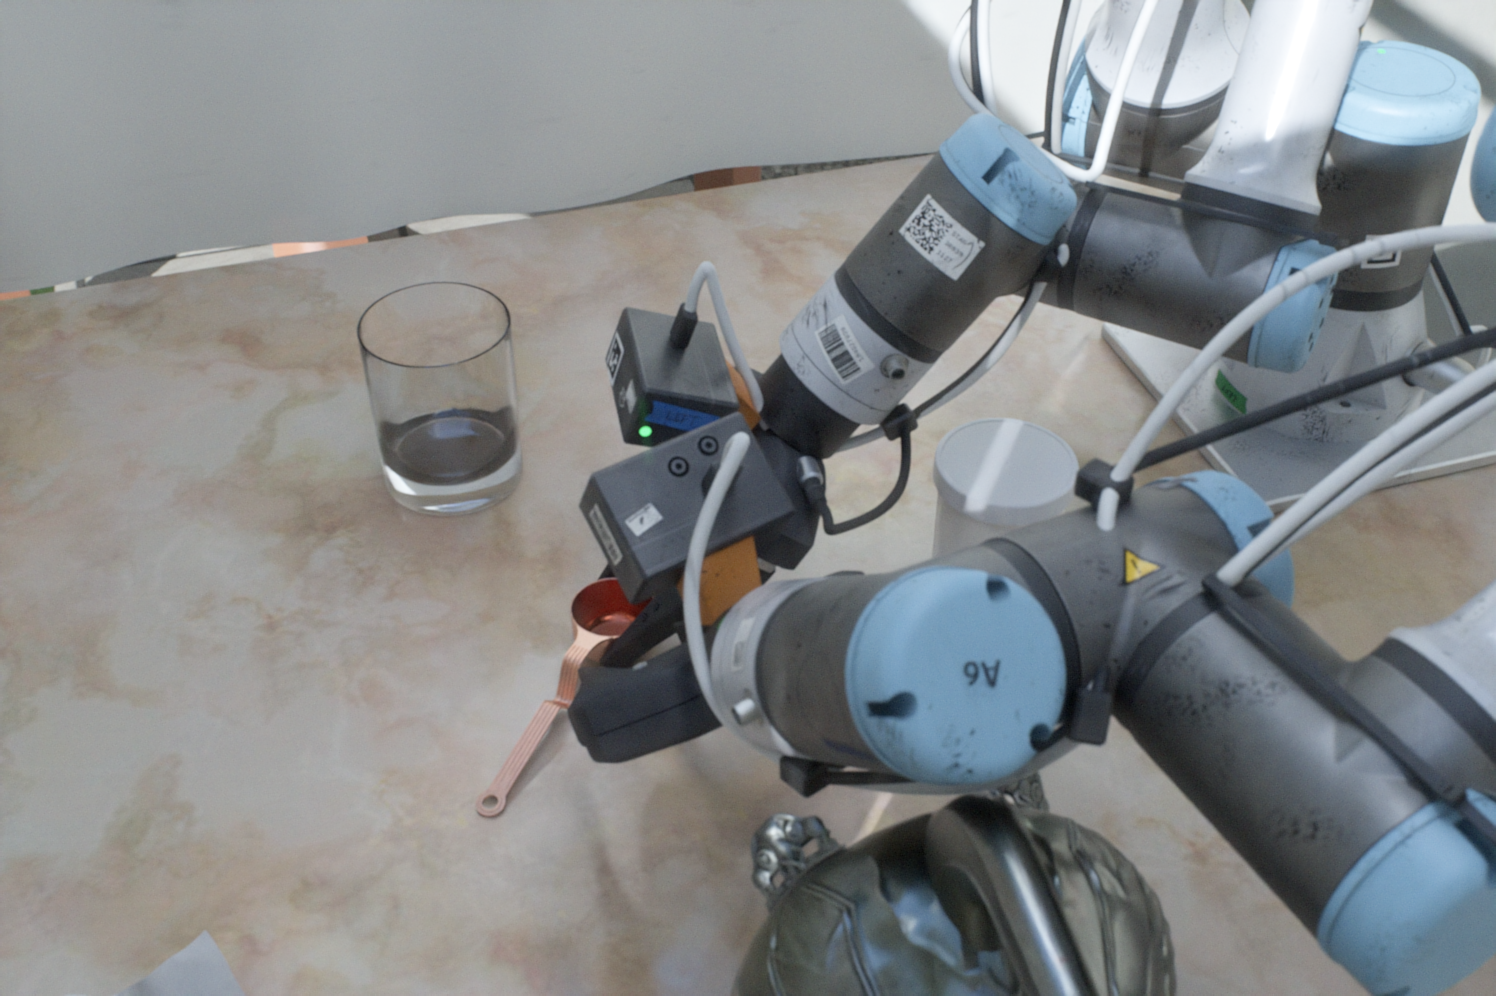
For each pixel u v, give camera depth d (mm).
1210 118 927
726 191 1229
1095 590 511
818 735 521
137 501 954
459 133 1157
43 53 1037
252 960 722
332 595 897
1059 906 484
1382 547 934
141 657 860
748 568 628
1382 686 465
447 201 1190
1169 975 570
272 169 1130
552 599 896
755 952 558
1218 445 986
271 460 984
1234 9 908
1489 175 552
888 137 1261
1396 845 439
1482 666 457
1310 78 739
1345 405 986
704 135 1232
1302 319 744
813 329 756
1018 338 1087
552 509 953
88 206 1106
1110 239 775
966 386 794
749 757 812
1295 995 713
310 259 1152
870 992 524
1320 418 980
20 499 955
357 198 1157
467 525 941
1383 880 439
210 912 741
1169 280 765
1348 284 942
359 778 800
